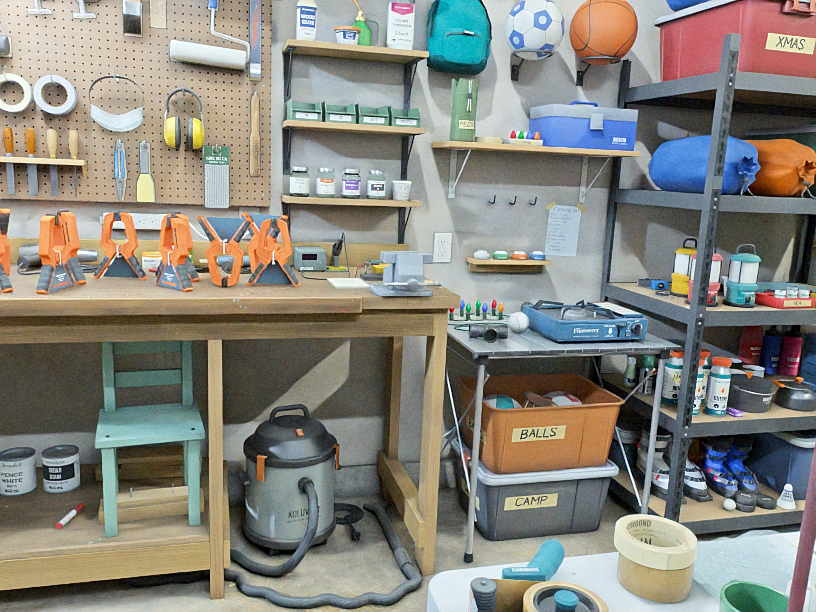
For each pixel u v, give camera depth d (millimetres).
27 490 2238
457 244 2704
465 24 2405
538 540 2497
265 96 2374
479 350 2178
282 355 2612
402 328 2061
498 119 2648
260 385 2613
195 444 2037
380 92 2515
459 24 2401
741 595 797
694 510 2562
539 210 2765
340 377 2687
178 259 1924
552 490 2473
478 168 2666
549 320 2341
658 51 2762
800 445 2595
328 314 1995
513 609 857
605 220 2848
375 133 2520
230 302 1869
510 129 2668
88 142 2262
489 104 2628
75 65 2209
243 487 2653
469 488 2381
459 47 2402
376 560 2323
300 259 2374
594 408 2448
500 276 2777
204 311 1856
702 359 2440
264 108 2380
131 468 2363
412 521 2282
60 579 1946
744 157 2311
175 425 2069
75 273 1962
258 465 2231
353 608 2052
